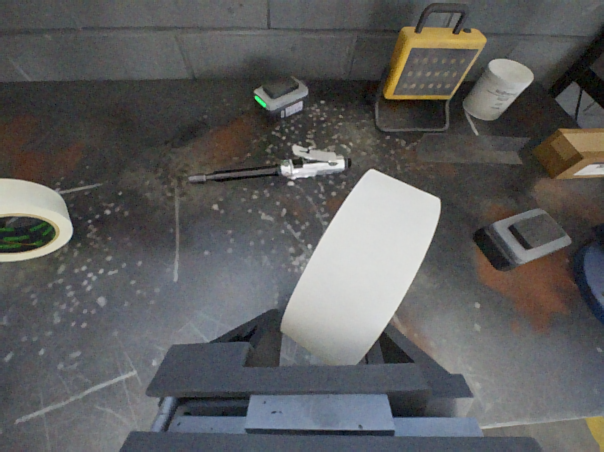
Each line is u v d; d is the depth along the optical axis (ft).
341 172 1.434
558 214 1.378
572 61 1.924
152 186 1.380
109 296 1.076
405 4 1.547
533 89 2.001
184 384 0.237
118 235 1.223
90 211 1.286
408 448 0.170
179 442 0.194
